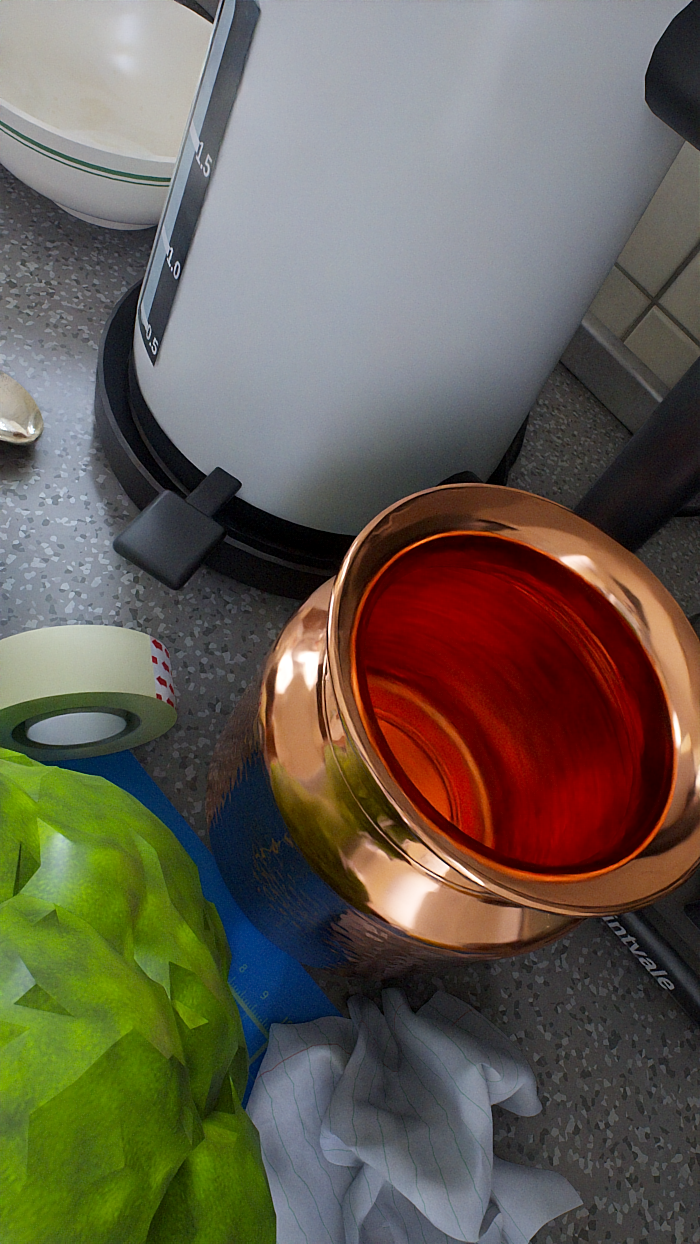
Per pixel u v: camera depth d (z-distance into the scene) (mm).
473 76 151
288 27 161
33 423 274
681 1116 246
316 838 160
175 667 256
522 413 256
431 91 155
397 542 167
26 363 293
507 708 259
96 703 191
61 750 217
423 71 153
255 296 204
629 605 189
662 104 156
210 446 248
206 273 212
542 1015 245
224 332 217
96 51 355
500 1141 222
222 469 252
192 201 206
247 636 272
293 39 162
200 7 471
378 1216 181
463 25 145
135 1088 88
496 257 184
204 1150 107
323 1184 192
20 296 308
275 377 218
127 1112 86
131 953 112
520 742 258
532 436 384
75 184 295
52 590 253
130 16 349
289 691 171
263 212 188
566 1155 227
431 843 131
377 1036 217
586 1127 233
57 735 213
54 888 108
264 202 187
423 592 234
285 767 164
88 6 342
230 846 204
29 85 342
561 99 155
